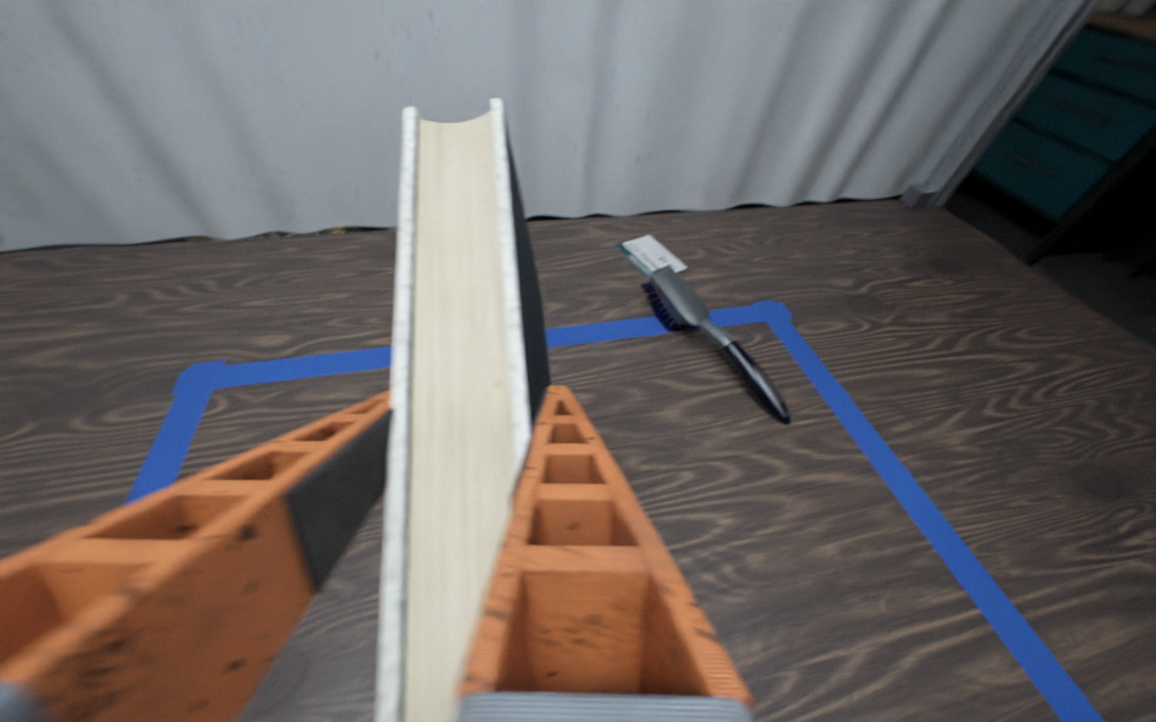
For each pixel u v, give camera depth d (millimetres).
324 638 328
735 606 361
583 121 638
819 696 324
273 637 57
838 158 797
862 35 630
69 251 608
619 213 769
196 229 646
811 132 734
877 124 756
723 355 557
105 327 519
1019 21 678
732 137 708
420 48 536
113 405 449
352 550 371
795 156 767
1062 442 499
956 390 543
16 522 368
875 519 421
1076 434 508
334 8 487
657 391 510
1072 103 1808
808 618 359
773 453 463
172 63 496
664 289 547
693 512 414
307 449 71
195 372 484
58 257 598
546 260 669
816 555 394
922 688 332
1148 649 360
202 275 593
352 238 673
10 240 594
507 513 86
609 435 465
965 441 491
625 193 741
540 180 709
